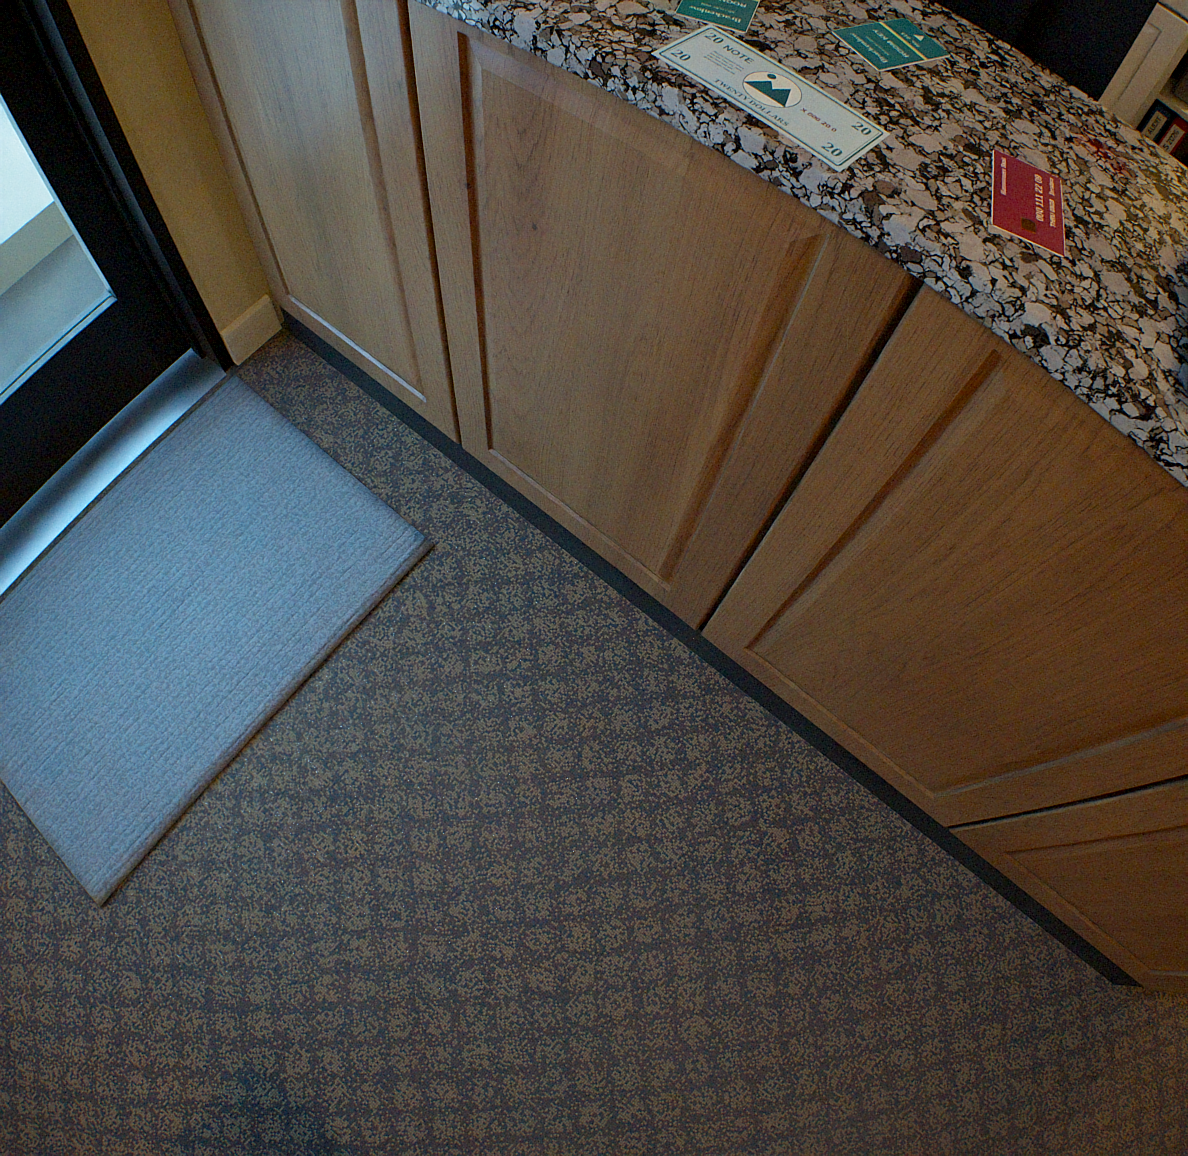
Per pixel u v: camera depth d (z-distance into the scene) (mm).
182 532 1476
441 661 1415
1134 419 412
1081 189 469
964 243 435
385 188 954
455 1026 1182
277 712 1362
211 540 1474
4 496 1410
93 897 1206
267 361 1638
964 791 1081
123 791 1282
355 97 830
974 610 777
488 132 737
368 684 1392
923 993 1225
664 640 1450
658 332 807
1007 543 673
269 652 1395
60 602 1405
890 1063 1177
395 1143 1100
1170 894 864
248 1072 1126
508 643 1434
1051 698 783
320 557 1470
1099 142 496
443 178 846
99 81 951
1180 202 480
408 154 853
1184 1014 1195
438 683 1399
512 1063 1164
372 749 1349
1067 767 848
